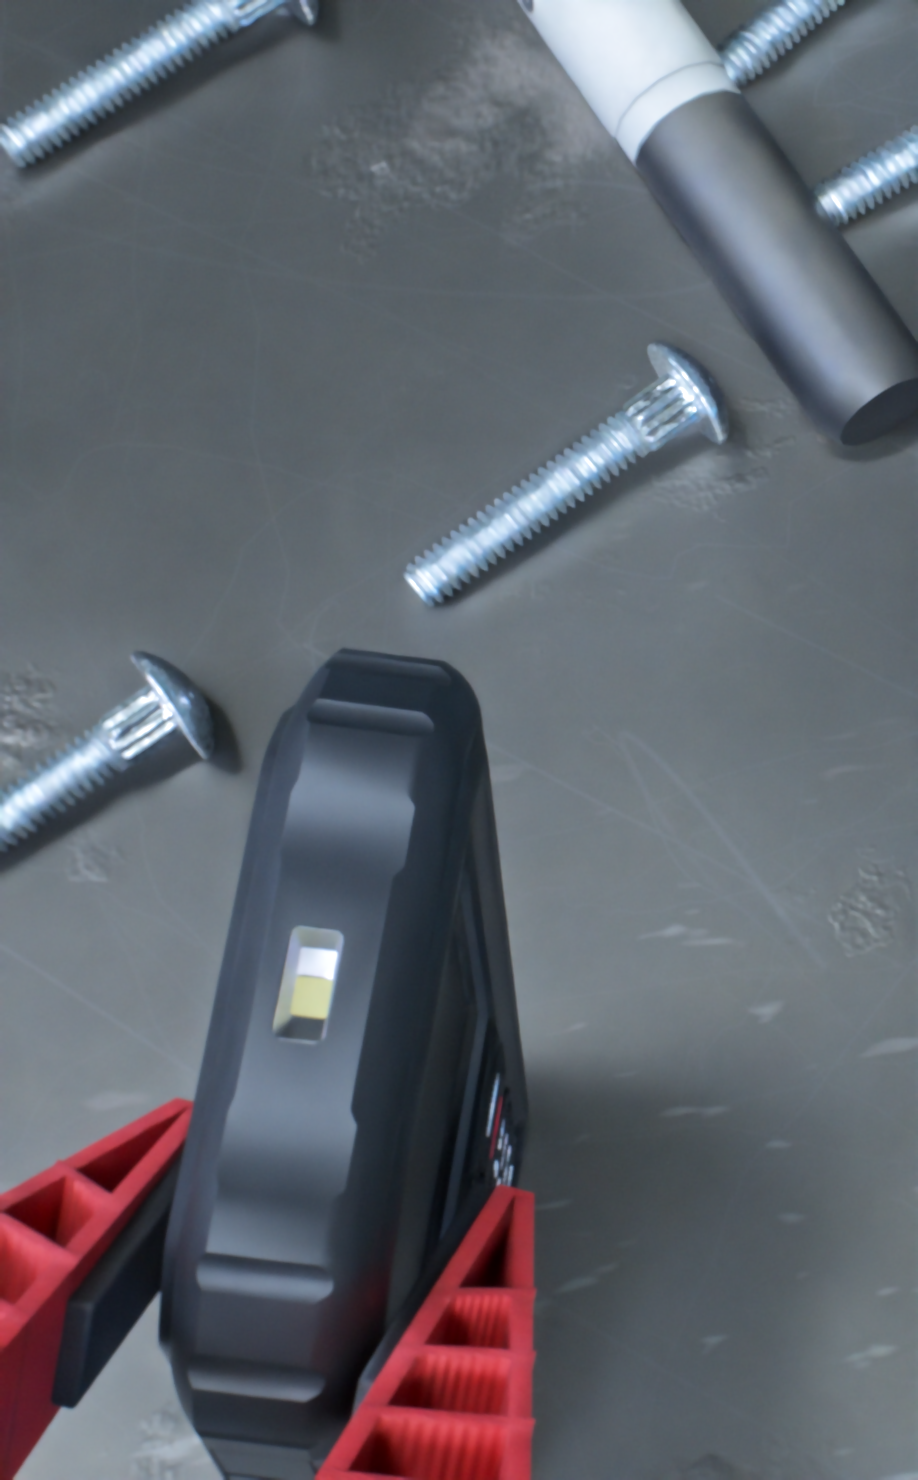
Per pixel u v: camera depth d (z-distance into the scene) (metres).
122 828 0.415
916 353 0.431
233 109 0.453
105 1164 0.288
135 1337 0.393
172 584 0.427
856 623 0.431
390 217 0.448
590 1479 0.390
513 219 0.449
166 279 0.443
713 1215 0.402
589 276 0.447
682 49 0.442
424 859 0.281
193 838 0.415
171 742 0.420
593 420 0.439
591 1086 0.407
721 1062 0.409
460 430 0.438
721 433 0.430
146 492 0.432
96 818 0.415
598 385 0.441
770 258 0.432
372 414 0.438
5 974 0.408
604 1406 0.393
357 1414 0.258
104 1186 0.289
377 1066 0.274
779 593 0.432
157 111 0.452
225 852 0.415
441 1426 0.260
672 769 0.422
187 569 0.428
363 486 0.434
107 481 0.432
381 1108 0.273
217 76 0.455
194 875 0.414
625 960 0.413
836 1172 0.405
